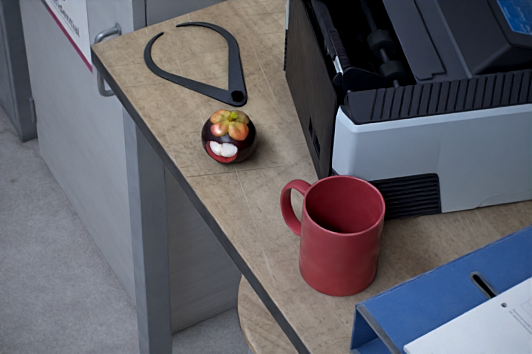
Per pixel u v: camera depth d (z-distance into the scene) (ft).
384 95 4.341
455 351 3.982
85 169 7.313
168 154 4.892
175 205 6.650
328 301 4.431
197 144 4.924
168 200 6.596
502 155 4.539
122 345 7.332
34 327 7.402
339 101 5.074
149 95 5.100
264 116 5.035
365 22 5.044
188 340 7.367
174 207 6.656
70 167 7.607
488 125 4.414
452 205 4.682
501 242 4.304
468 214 4.716
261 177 4.816
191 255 6.997
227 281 7.323
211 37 5.343
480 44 4.446
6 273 7.663
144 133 5.058
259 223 4.662
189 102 5.078
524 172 4.629
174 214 6.694
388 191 4.572
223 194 4.753
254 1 5.507
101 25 6.100
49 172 8.223
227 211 4.697
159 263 6.201
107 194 7.080
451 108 4.363
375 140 4.357
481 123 4.400
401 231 4.653
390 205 4.622
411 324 4.066
